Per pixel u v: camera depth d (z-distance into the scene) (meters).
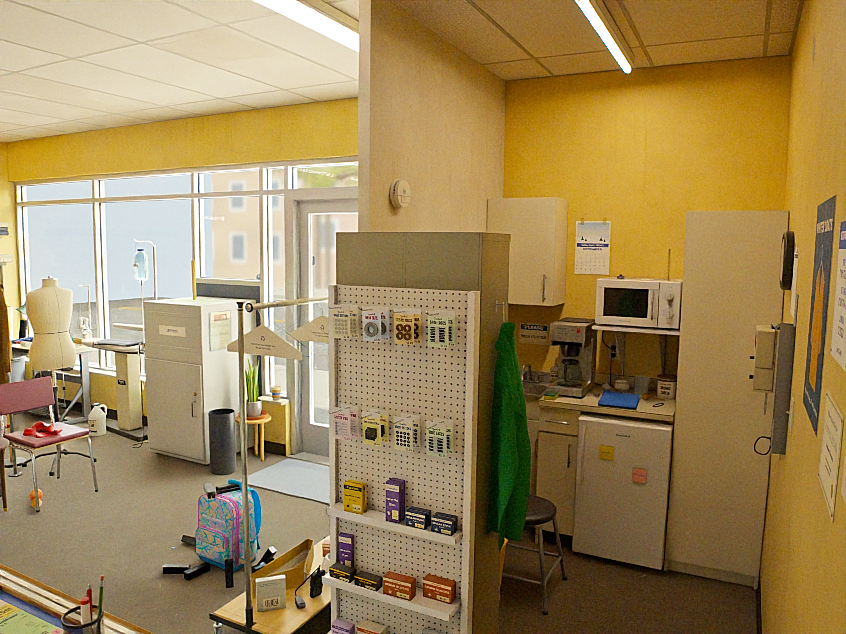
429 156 3.263
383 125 2.841
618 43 3.182
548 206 3.831
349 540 2.577
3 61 3.693
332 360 2.548
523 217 3.908
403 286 2.432
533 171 4.158
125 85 4.321
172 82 4.259
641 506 3.423
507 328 2.415
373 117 2.762
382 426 2.448
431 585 2.397
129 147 5.871
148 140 5.747
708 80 3.632
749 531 3.241
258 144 5.169
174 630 2.873
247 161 5.238
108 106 5.002
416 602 2.379
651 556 3.421
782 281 2.690
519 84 4.144
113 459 5.159
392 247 2.438
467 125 3.670
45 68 3.867
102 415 5.795
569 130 4.026
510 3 2.812
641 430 3.387
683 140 3.727
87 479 4.704
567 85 4.004
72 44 3.399
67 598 1.494
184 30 3.199
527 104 4.133
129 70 3.946
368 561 2.587
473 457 2.325
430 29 3.179
